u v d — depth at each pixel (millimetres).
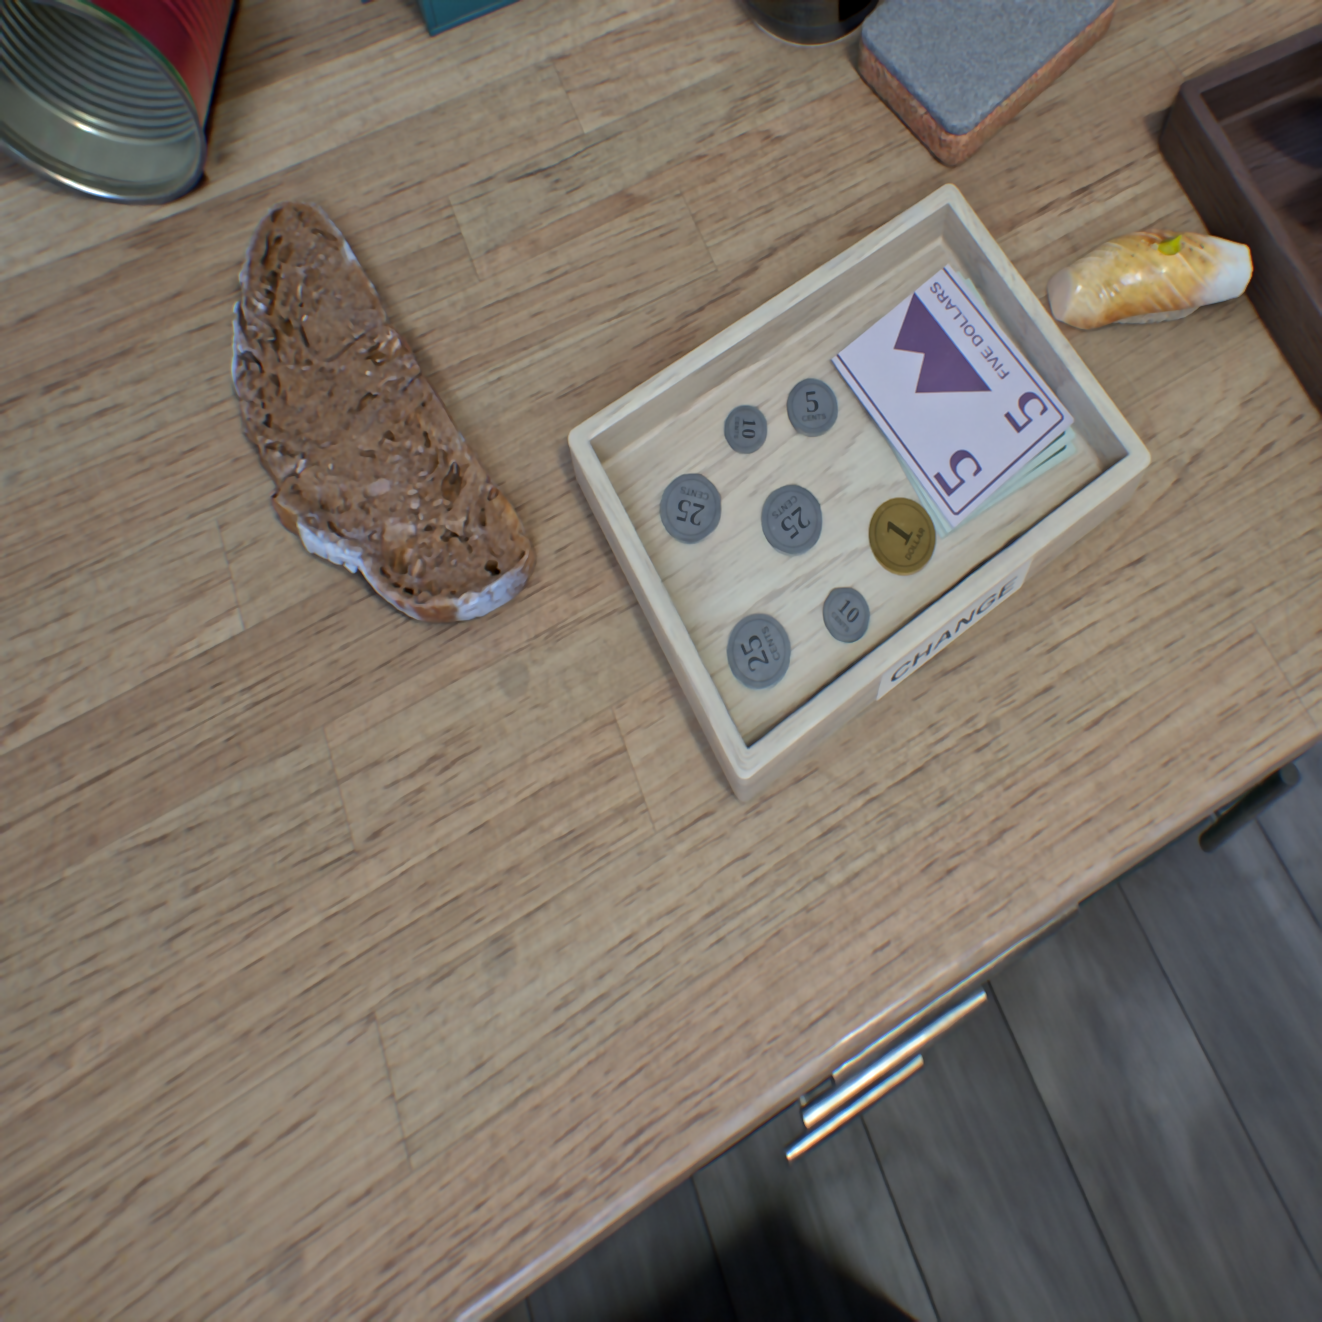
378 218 499
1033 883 395
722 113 526
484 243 495
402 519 429
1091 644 428
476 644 425
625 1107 366
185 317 478
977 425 453
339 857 395
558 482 451
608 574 436
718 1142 364
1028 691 421
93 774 405
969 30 517
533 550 428
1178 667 426
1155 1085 1213
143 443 455
